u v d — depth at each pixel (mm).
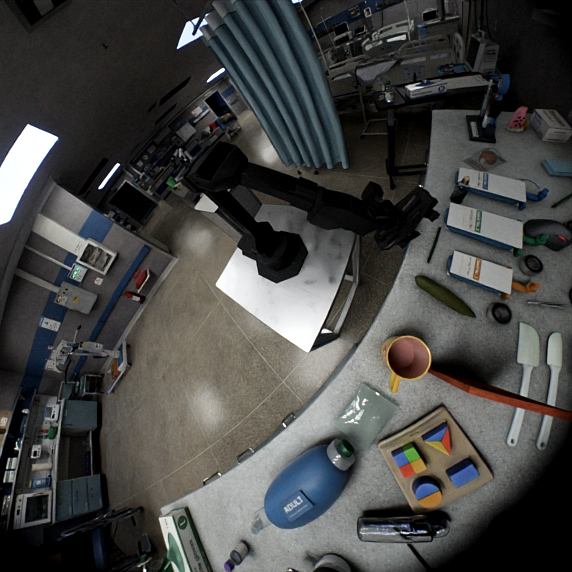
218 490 202
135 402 1567
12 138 539
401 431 140
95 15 416
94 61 754
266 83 1080
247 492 181
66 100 825
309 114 1119
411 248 340
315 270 468
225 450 775
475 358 129
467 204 262
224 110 9597
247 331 1402
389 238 263
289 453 224
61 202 1582
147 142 6319
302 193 231
